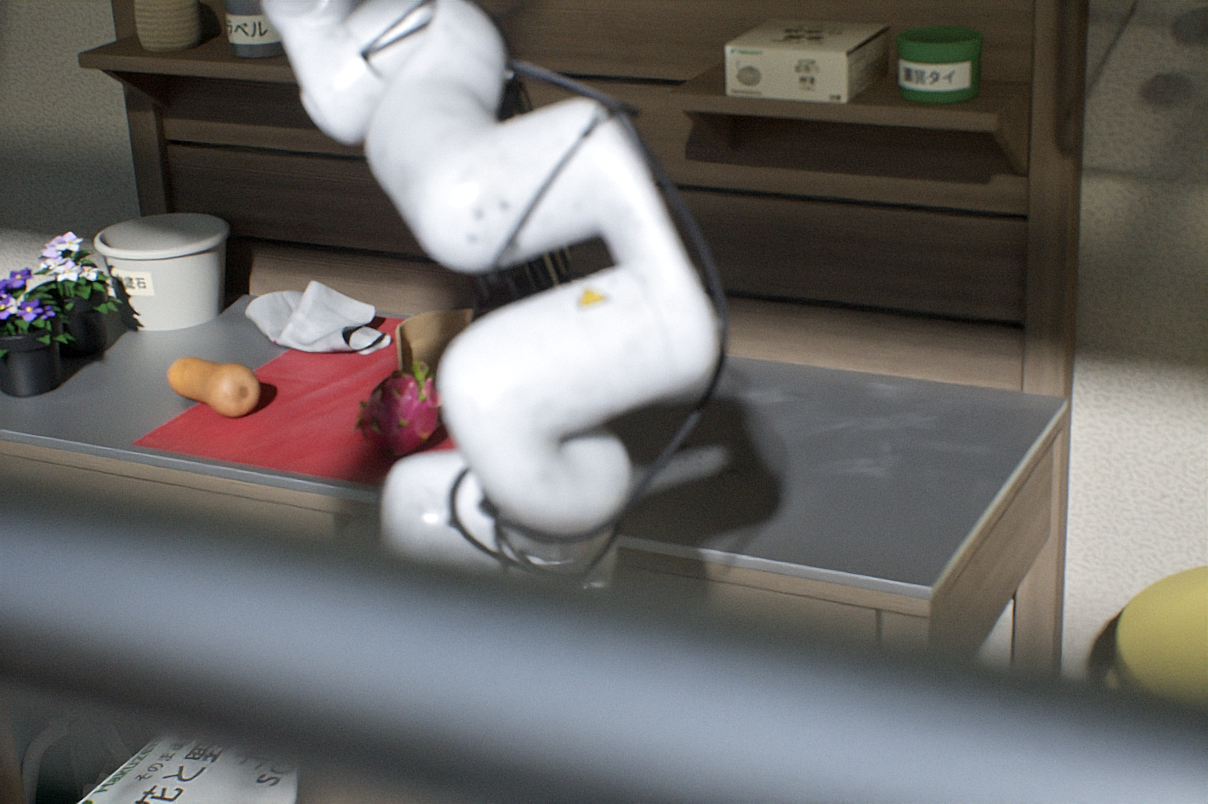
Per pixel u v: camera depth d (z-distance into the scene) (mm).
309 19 1486
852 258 2221
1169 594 2033
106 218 2730
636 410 2174
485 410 1207
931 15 2083
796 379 2234
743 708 179
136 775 2569
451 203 1239
